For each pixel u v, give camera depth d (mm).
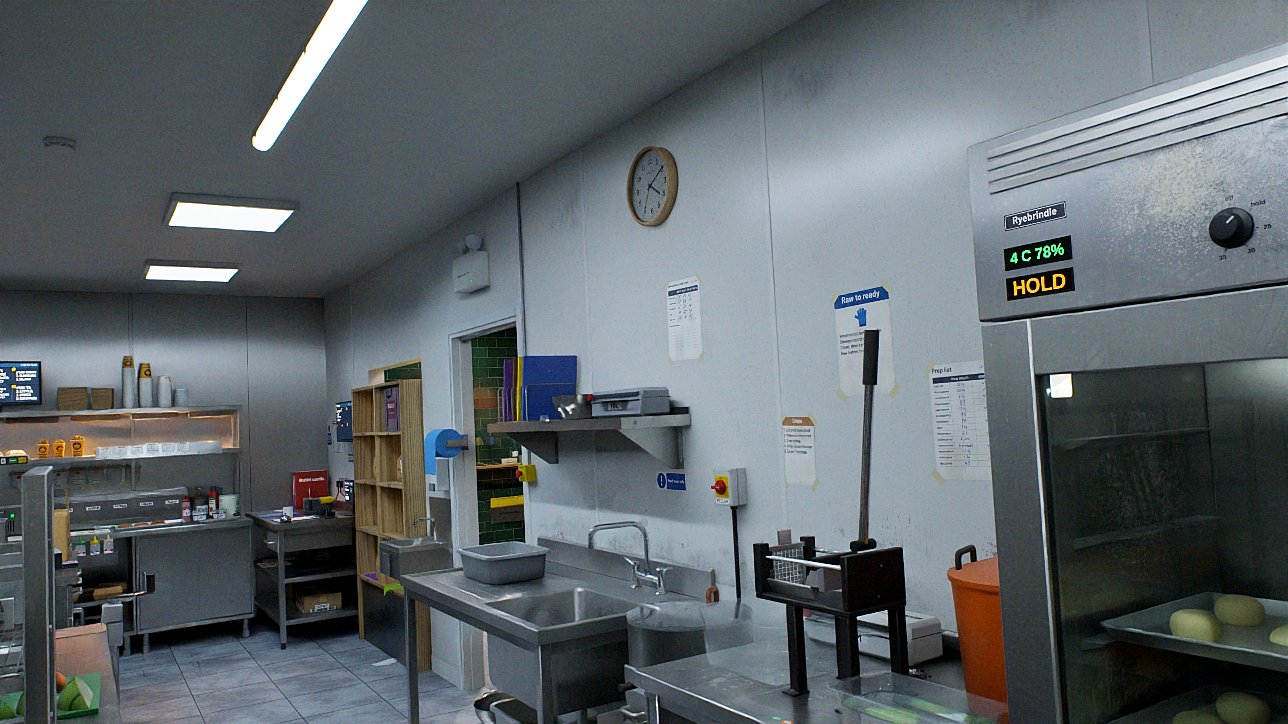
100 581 7015
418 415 5826
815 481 2741
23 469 6819
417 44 2826
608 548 3805
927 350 2378
